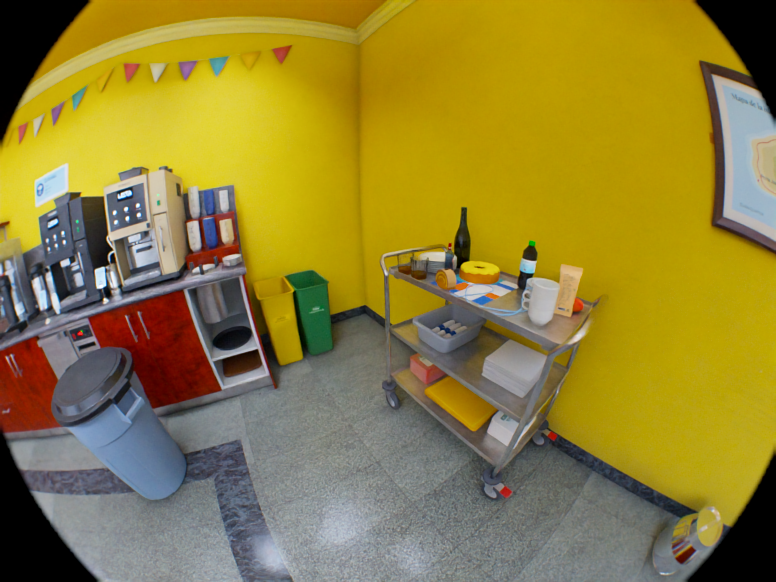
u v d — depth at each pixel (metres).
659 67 0.278
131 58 0.579
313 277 2.132
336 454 1.126
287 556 0.562
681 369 0.490
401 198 1.735
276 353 1.759
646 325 0.633
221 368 1.480
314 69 1.536
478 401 1.174
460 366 1.010
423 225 1.617
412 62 1.249
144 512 0.462
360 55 1.657
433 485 0.952
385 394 1.569
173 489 0.665
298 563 0.541
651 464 0.537
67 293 0.639
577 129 0.690
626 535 0.385
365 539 0.692
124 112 0.782
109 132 0.761
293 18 1.148
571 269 0.674
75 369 0.460
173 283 1.014
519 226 1.061
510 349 0.957
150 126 0.983
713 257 0.355
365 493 0.917
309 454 1.109
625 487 0.627
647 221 0.571
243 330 1.610
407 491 0.928
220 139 1.369
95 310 0.694
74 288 0.687
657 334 0.591
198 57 0.960
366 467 1.059
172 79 0.923
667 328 0.552
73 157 0.593
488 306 0.820
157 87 0.875
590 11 0.349
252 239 1.779
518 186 1.006
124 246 0.902
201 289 1.149
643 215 0.579
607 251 0.740
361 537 0.700
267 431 1.217
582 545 0.462
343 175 2.051
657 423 0.558
